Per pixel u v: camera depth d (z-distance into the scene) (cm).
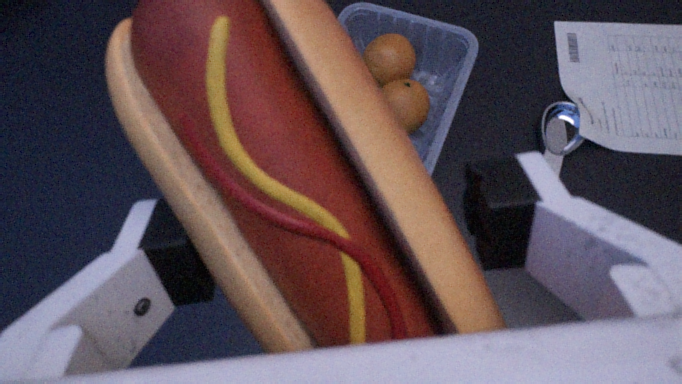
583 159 40.8
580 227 7.6
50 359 6.8
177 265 9.0
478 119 43.1
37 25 51.6
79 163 43.8
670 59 44.4
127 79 7.3
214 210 8.0
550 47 46.0
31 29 51.4
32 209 42.1
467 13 48.5
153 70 7.1
